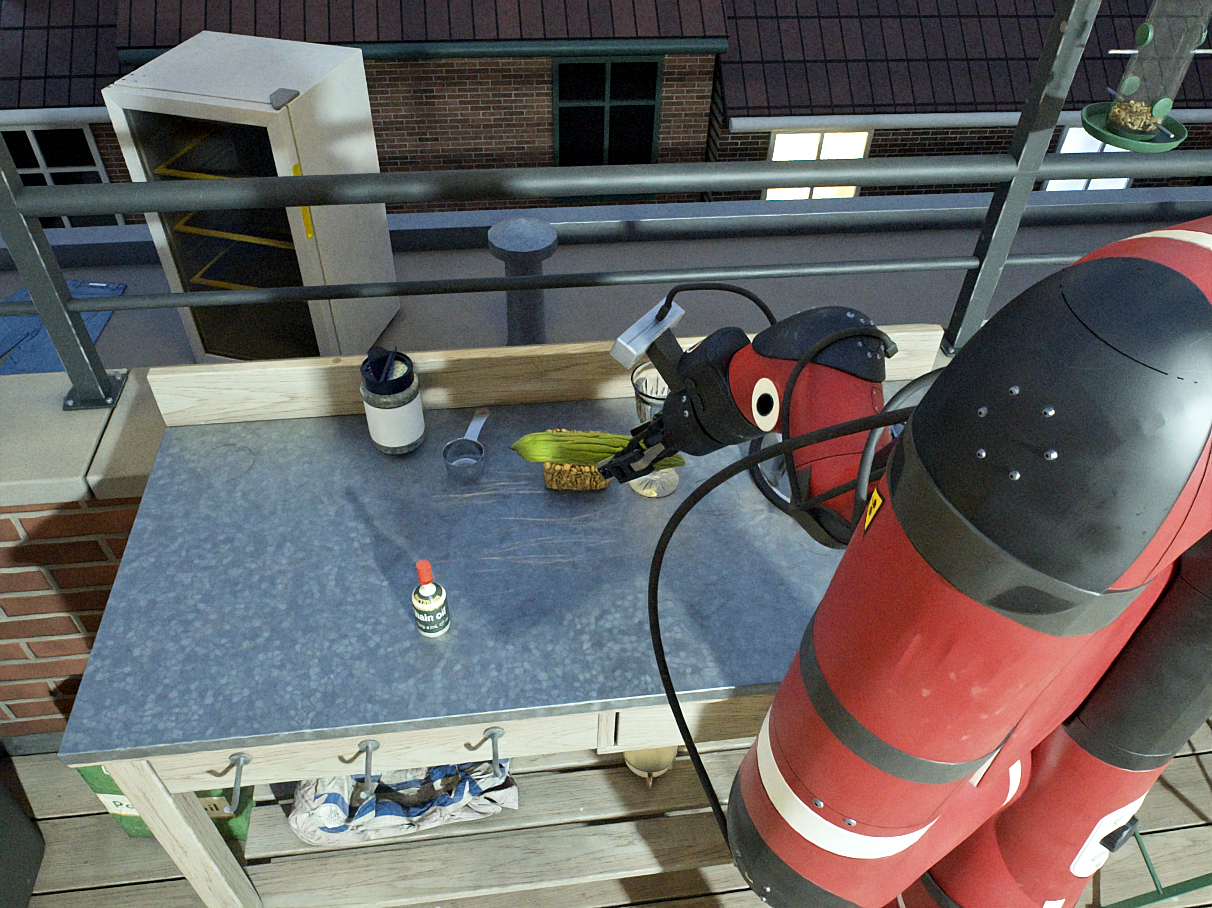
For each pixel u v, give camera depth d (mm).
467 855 1406
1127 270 283
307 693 955
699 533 1141
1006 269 3334
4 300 2981
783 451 459
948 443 324
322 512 1146
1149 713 524
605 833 1439
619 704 970
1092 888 1689
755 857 551
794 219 3418
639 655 1004
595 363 1282
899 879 549
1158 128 1105
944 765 400
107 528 1425
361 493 1173
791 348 741
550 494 1183
